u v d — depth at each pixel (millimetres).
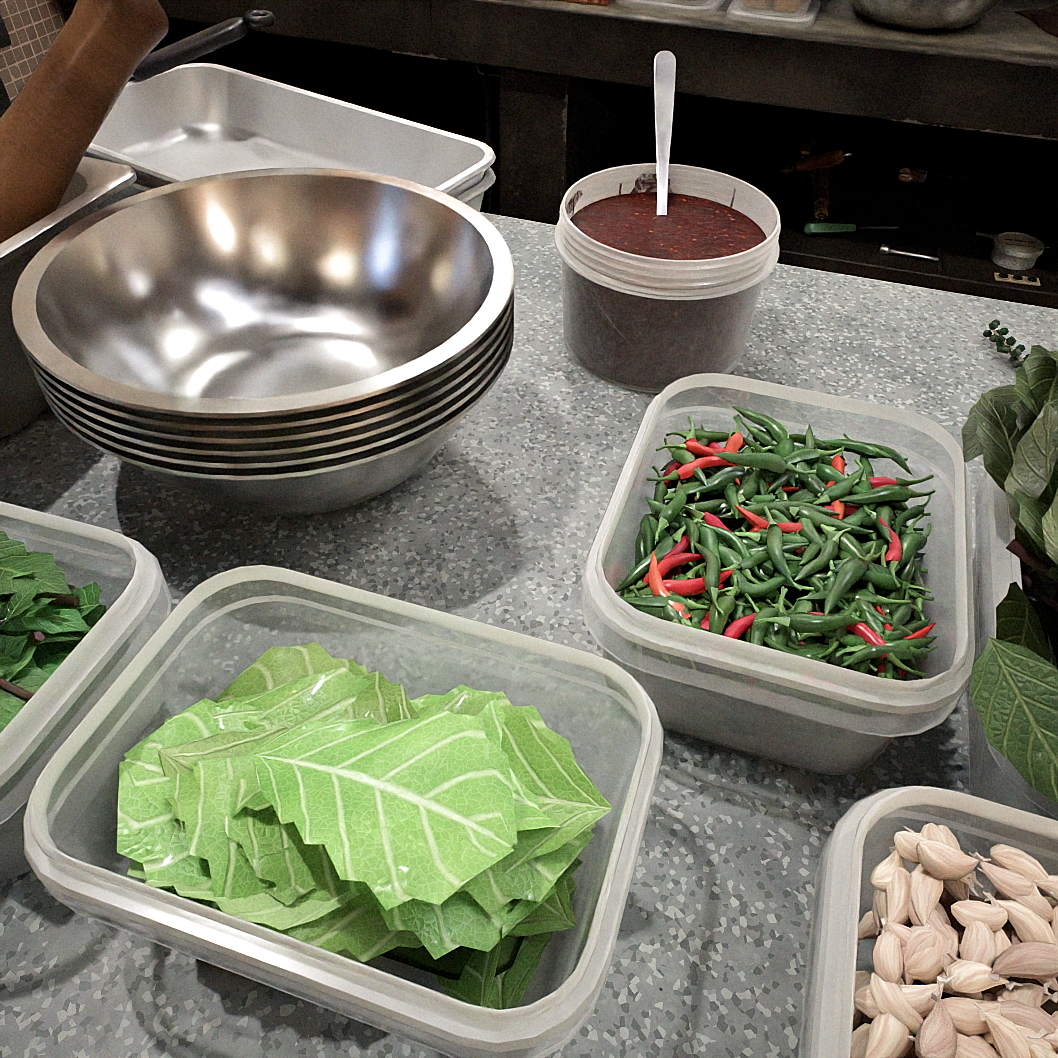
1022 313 582
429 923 258
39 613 316
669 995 283
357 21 1568
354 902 255
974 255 1685
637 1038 275
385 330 484
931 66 1342
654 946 294
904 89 1372
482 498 445
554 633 385
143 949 290
